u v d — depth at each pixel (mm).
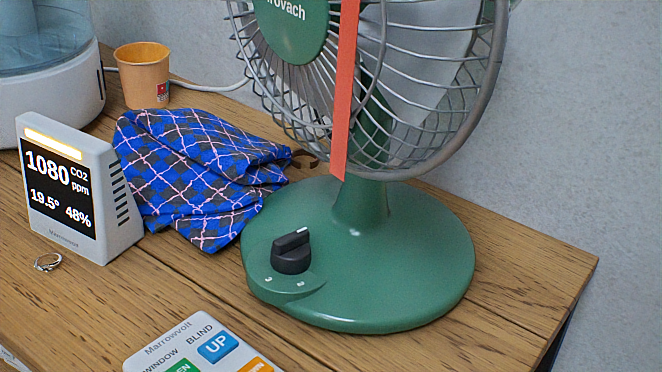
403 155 703
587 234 610
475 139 639
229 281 523
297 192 585
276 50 406
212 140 596
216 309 497
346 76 360
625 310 621
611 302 626
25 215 577
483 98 341
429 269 509
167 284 516
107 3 904
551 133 588
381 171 416
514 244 584
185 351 440
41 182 524
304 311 477
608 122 552
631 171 558
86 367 445
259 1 402
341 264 500
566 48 546
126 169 583
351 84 359
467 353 476
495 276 547
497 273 550
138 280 518
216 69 826
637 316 616
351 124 470
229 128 641
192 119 624
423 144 680
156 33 867
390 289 489
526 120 597
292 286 483
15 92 614
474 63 603
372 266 499
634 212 573
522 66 576
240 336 476
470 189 669
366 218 512
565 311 518
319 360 465
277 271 494
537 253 575
